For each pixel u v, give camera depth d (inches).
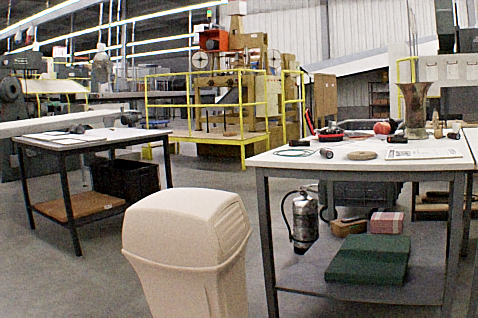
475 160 49.44
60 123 119.44
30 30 151.25
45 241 82.62
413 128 73.48
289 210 133.60
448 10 233.66
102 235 96.75
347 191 111.85
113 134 110.12
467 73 177.08
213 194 52.14
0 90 136.78
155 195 50.24
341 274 59.66
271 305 59.00
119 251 87.13
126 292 65.43
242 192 159.45
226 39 267.89
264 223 59.22
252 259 90.39
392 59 361.98
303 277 62.30
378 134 78.89
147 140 112.54
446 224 83.57
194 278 42.40
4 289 49.51
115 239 95.32
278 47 538.31
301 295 71.30
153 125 481.28
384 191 107.53
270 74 257.80
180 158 243.07
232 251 47.30
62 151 79.55
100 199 104.45
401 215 84.47
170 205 45.47
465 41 262.67
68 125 123.75
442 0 242.29
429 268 61.66
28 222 93.80
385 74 471.35
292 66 302.24
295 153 64.01
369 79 494.57
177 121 572.72
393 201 108.79
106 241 92.62
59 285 60.57
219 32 259.70
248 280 78.19
